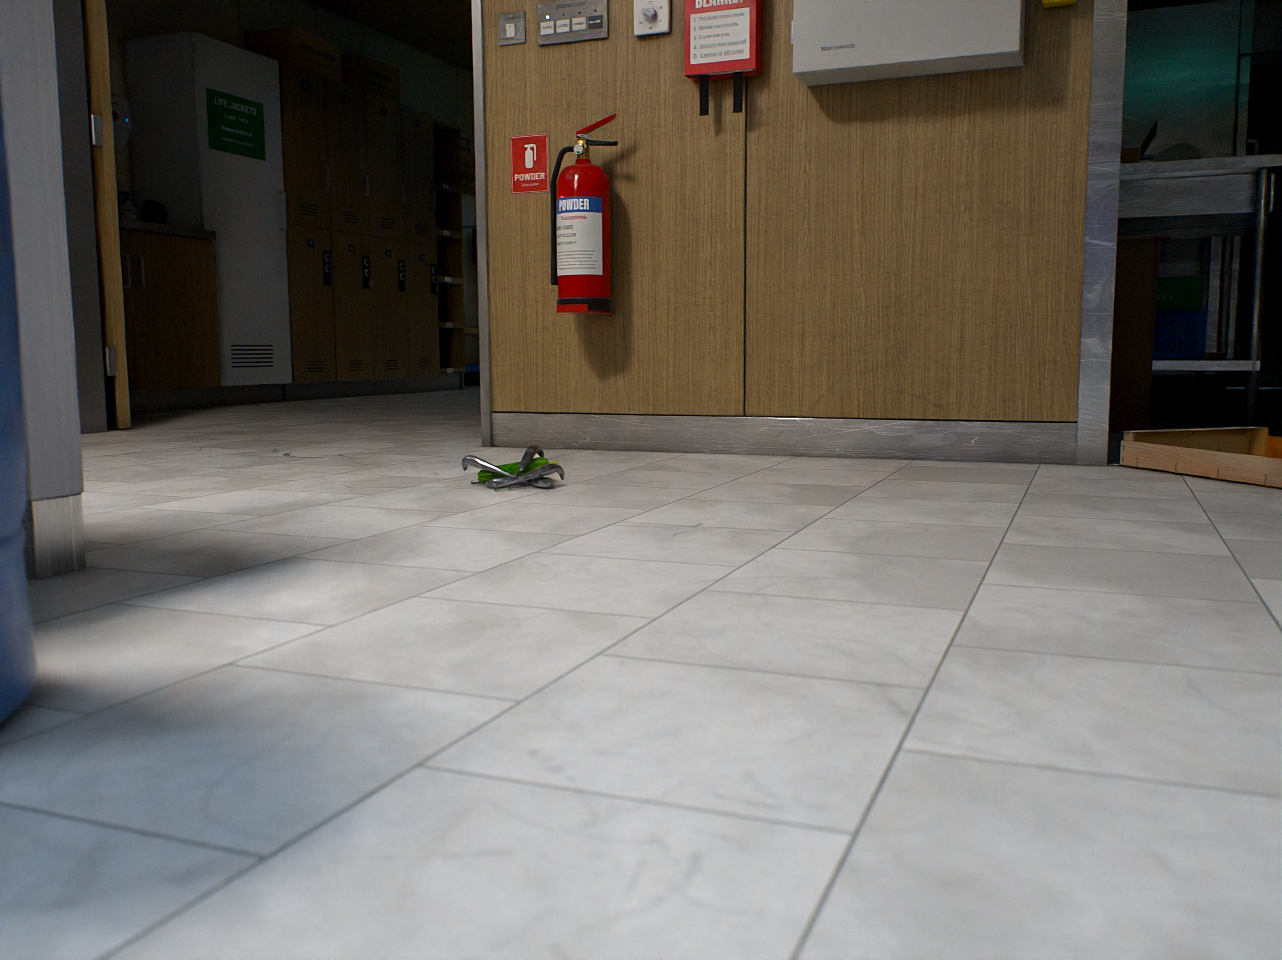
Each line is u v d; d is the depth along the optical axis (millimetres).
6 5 1319
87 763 770
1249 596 1265
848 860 618
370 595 1296
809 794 710
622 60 3005
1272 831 652
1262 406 5270
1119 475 2466
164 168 5686
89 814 685
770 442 2971
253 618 1187
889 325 2820
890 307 2814
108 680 965
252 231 5957
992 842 640
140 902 575
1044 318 2682
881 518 1861
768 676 966
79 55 3826
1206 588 1308
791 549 1578
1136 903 568
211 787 727
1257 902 569
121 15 5687
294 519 1886
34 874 607
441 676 972
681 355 3037
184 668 1001
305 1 6978
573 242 2933
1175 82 5790
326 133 6490
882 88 2762
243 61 5845
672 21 2942
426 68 8242
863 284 2833
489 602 1256
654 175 3008
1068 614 1185
